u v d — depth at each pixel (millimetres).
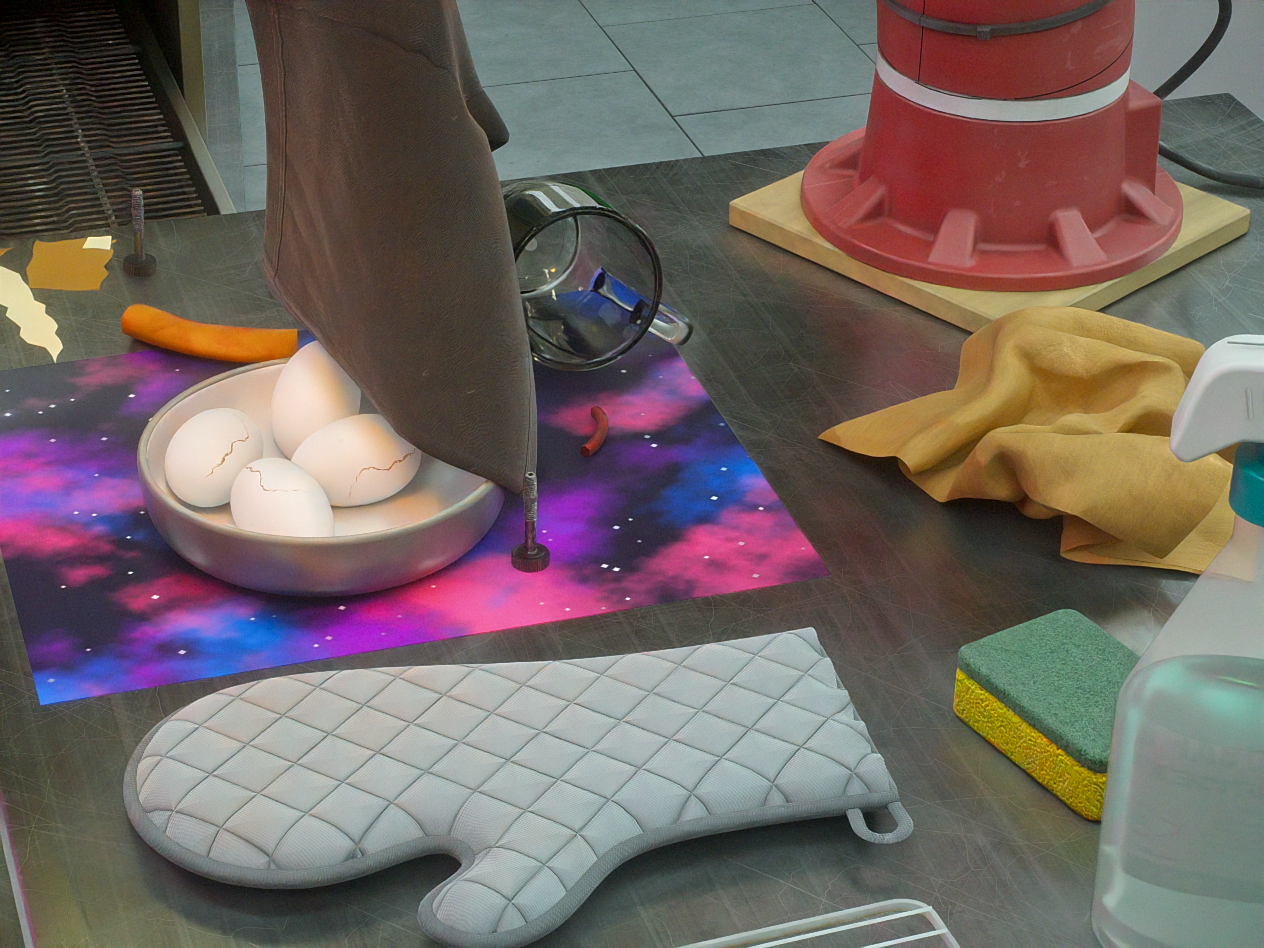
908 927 1130
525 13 4274
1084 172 1566
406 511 1367
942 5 1522
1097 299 1560
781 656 1236
